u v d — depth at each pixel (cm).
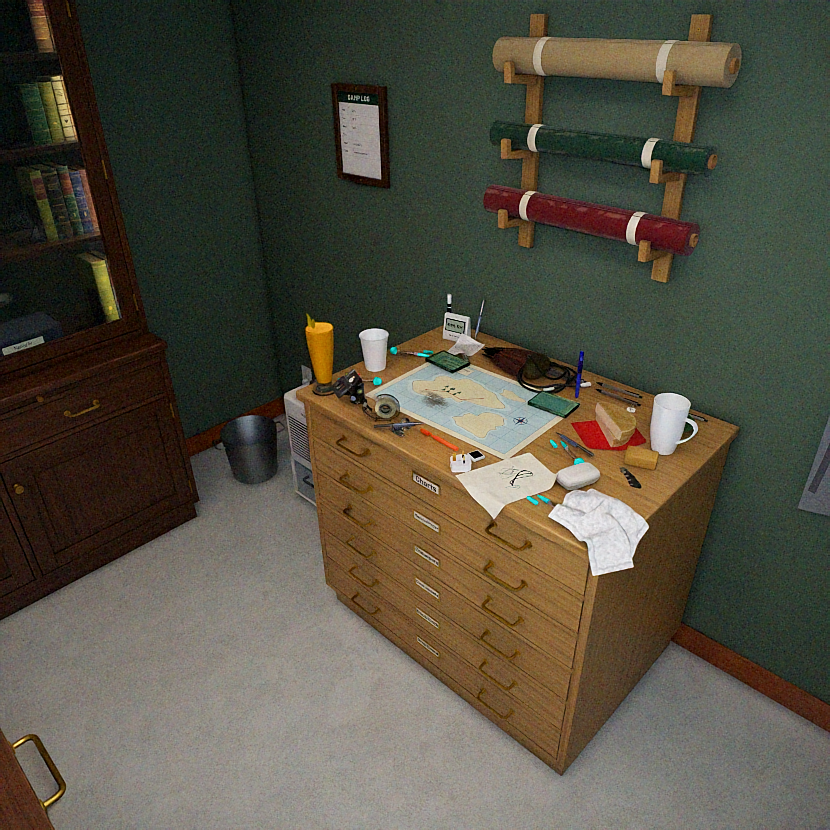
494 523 157.8
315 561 260.2
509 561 159.7
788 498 175.9
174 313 290.5
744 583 195.7
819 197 144.0
